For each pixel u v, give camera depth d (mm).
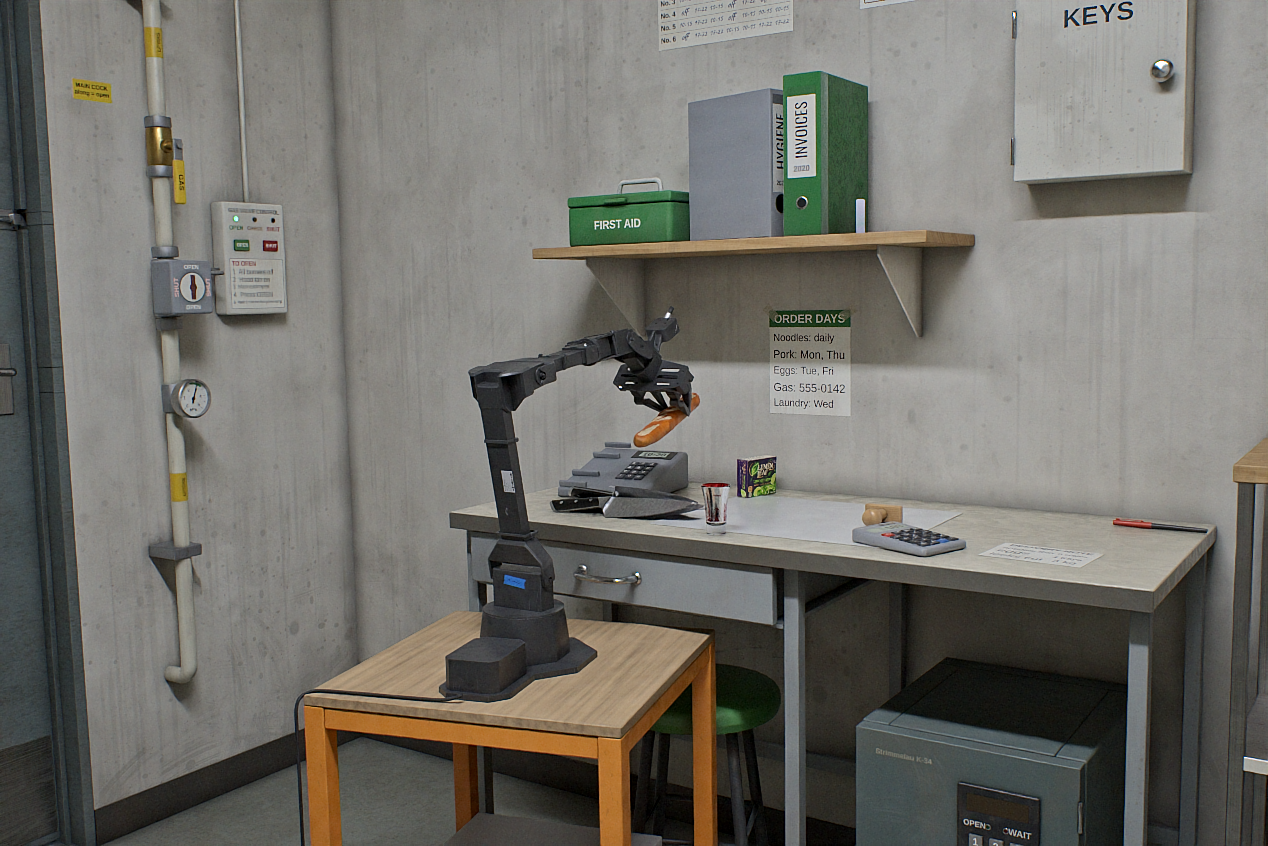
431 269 2850
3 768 2436
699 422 2478
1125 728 1910
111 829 2553
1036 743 1775
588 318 2609
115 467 2530
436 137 2802
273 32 2818
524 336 2713
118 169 2506
